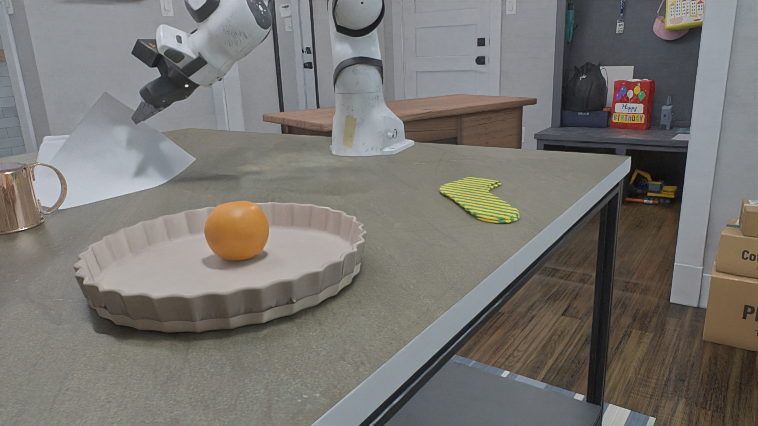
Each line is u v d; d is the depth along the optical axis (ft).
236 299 1.524
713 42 6.429
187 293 1.777
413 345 1.480
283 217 2.392
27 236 2.515
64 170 3.488
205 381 1.321
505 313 7.305
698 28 11.901
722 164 6.744
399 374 1.436
